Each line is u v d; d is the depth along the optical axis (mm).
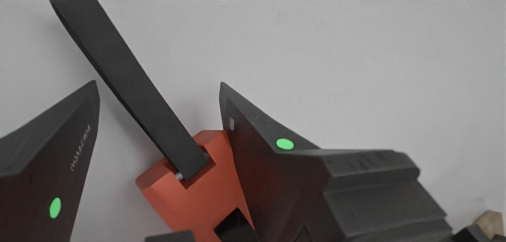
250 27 159
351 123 201
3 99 103
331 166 60
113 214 121
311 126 181
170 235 58
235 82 153
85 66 117
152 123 100
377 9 219
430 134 256
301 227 72
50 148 73
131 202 125
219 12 149
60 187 80
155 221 130
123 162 124
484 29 320
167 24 135
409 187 68
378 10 220
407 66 239
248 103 108
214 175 112
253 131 94
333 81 193
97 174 119
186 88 139
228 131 117
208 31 146
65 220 84
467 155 293
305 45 180
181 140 106
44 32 110
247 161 103
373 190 65
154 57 131
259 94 161
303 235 71
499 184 334
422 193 67
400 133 232
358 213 59
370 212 60
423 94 251
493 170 326
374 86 215
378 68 218
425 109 252
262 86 162
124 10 125
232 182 116
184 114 138
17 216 61
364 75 210
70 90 114
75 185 90
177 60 137
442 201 265
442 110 268
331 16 193
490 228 287
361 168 61
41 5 110
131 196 125
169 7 135
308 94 181
